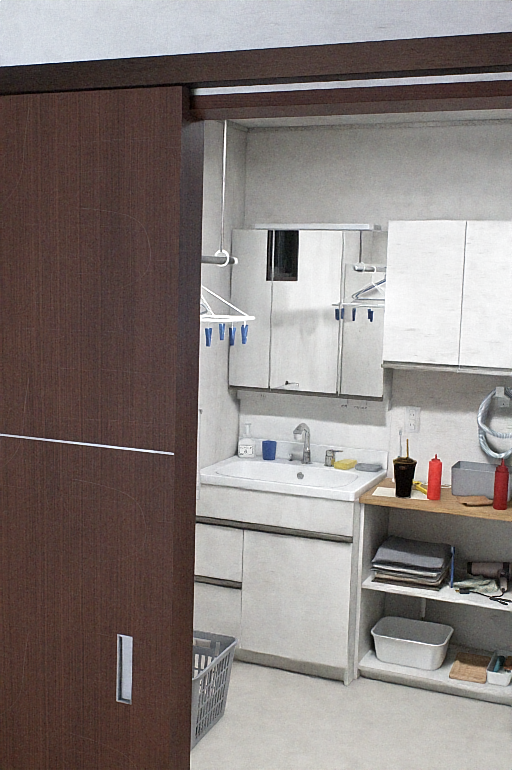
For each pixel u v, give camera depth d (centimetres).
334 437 450.7
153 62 169.3
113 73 172.6
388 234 407.5
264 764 337.8
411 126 422.5
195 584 426.2
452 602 434.6
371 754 347.1
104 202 176.8
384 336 412.5
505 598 393.7
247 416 467.1
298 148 444.5
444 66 150.0
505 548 423.0
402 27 157.0
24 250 184.6
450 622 435.9
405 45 152.0
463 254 396.2
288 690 398.5
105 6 177.8
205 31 170.5
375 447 443.4
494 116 401.6
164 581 179.5
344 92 161.2
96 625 186.5
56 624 190.1
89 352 181.1
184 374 184.1
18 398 188.5
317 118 419.9
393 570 408.1
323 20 162.0
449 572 426.5
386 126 426.8
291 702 387.4
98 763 189.4
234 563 417.6
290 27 164.4
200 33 170.9
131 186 174.3
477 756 347.9
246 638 418.9
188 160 179.2
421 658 406.1
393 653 410.8
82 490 184.7
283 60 160.0
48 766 194.3
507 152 408.6
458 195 418.3
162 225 172.6
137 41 175.9
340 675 409.8
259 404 464.0
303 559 404.8
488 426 422.8
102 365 180.3
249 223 457.5
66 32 181.5
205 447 436.0
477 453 425.8
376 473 431.4
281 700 389.0
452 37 149.1
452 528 431.4
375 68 154.2
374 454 441.6
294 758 342.6
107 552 183.9
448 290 400.0
